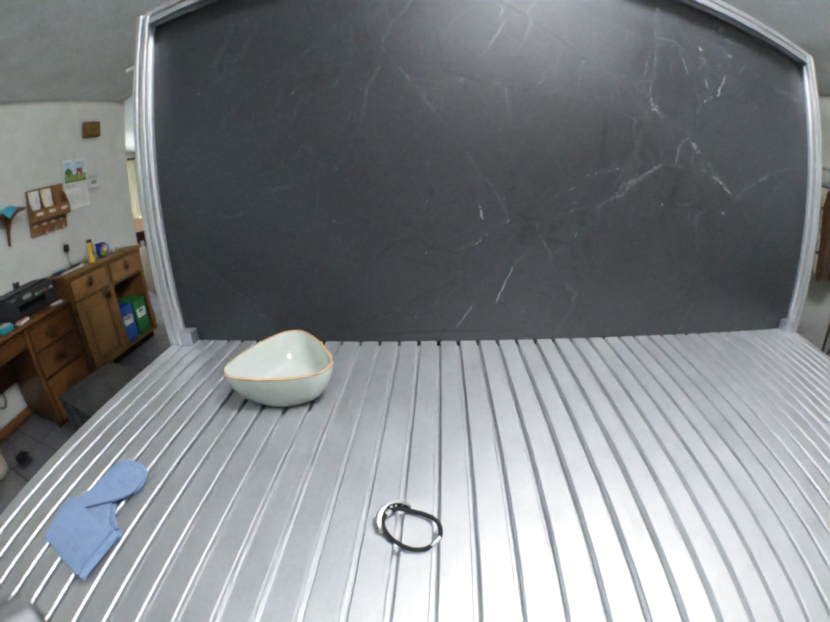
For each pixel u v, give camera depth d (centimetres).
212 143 68.9
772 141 54.0
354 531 37.9
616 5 49.8
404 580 31.6
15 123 126.4
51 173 177.0
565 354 73.6
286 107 65.5
